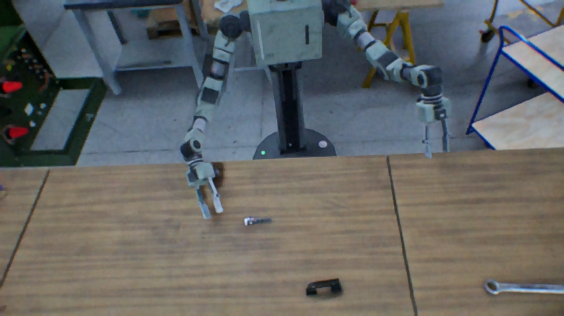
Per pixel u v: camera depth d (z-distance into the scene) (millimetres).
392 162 1836
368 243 1608
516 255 1541
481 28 3741
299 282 1531
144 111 3355
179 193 1806
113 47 3907
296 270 1560
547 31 2357
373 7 2793
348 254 1586
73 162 3027
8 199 1842
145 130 3226
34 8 4428
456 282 1494
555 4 3563
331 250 1600
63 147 2961
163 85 3533
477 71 3401
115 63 3467
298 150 2665
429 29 3777
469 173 1776
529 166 1778
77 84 3525
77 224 1741
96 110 3367
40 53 3281
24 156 2975
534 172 1758
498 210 1659
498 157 1817
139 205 1780
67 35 4078
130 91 3513
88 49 3914
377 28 3832
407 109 3190
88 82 3505
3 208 1814
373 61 1700
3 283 1598
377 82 3393
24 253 1672
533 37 2332
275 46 1807
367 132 3074
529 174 1754
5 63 2927
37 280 1598
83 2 2814
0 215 1793
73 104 3460
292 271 1558
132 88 3535
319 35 1795
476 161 1811
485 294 1461
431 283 1497
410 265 1544
